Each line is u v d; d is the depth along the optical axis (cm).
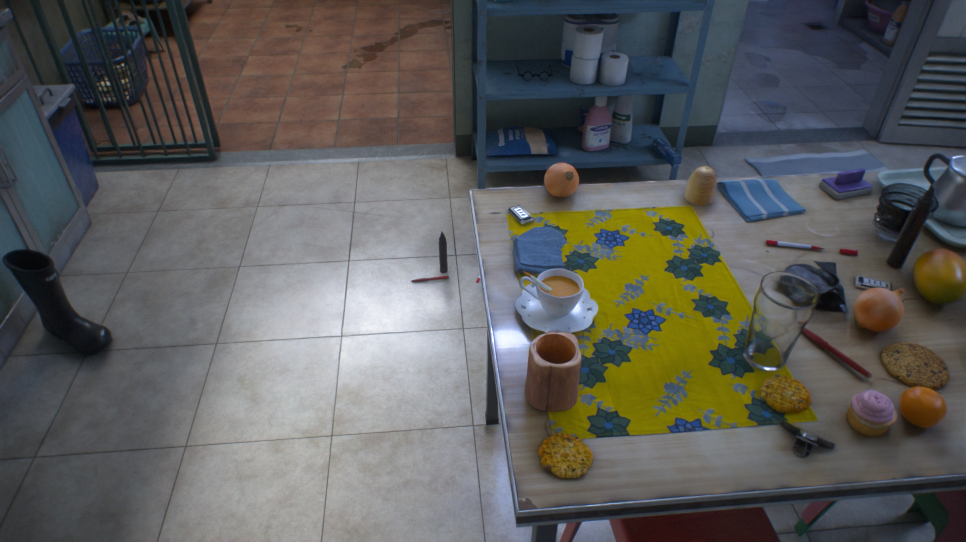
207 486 176.3
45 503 172.1
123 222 269.2
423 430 190.8
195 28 440.8
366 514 170.3
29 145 226.1
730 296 122.4
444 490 175.9
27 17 329.0
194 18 455.8
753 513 121.8
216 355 212.8
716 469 93.9
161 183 292.2
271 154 311.4
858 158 311.8
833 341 113.7
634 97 301.9
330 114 345.0
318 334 220.5
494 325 116.1
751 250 133.3
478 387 203.3
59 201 242.6
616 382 106.0
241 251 254.9
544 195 148.4
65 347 215.1
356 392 201.5
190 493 174.7
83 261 249.5
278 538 165.2
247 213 274.7
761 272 128.0
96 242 258.7
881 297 111.7
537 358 96.8
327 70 388.8
